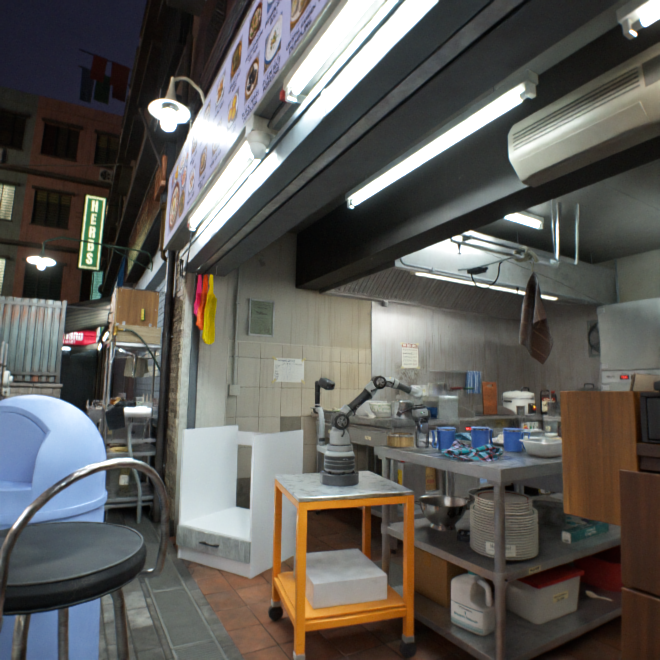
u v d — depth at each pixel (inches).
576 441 39.41
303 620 66.23
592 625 70.87
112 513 150.07
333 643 74.98
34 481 46.93
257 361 155.14
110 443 154.61
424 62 48.41
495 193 86.65
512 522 68.13
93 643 51.92
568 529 76.22
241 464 148.41
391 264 131.36
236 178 97.43
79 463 51.03
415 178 108.80
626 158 68.72
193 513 117.34
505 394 192.05
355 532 136.88
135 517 146.36
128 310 147.38
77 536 34.48
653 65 54.64
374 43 49.21
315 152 67.79
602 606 75.96
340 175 75.11
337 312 173.05
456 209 95.75
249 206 88.57
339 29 51.80
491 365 211.04
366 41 50.74
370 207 125.36
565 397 40.73
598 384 192.07
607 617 73.12
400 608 71.47
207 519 117.53
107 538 34.30
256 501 104.64
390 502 72.79
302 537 67.77
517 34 43.57
